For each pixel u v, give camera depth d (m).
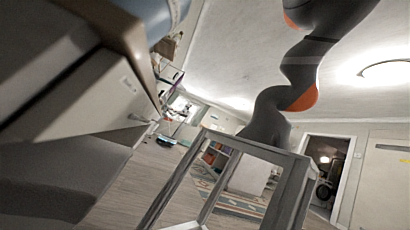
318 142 3.987
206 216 0.633
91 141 0.468
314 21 0.388
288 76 0.500
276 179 2.943
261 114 0.528
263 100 0.565
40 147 0.303
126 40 0.080
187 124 4.804
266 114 0.512
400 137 1.888
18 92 0.066
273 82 2.322
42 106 0.077
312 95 0.487
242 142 0.385
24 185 0.193
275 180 2.947
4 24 0.061
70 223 0.211
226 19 1.508
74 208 0.208
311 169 0.311
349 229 1.745
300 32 1.339
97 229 0.516
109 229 0.535
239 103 3.937
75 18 0.070
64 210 0.204
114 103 0.132
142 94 0.198
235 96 3.578
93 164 0.320
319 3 0.356
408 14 0.941
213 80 3.146
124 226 0.574
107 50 0.091
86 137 0.488
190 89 4.472
